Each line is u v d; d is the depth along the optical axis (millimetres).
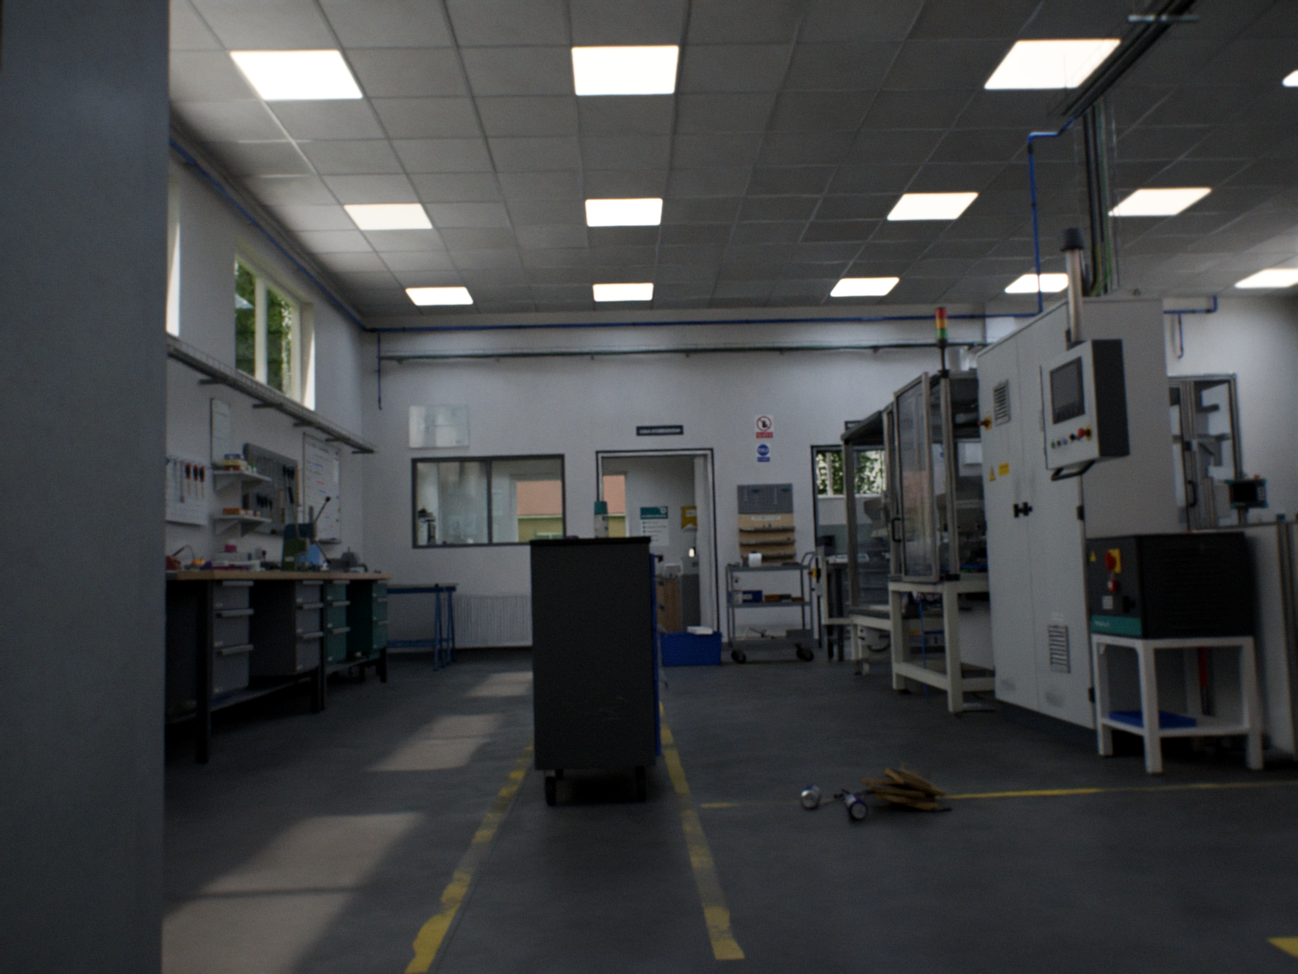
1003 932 2389
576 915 2603
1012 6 5606
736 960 2266
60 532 1131
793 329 11771
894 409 6619
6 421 1048
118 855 1221
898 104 6744
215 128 6783
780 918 2533
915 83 6461
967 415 7720
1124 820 3392
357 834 3524
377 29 5639
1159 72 6411
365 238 9011
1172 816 3425
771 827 3444
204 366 6740
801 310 11792
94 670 1185
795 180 7997
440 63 6027
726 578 10230
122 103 1285
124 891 1231
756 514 11583
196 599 5195
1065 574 4818
